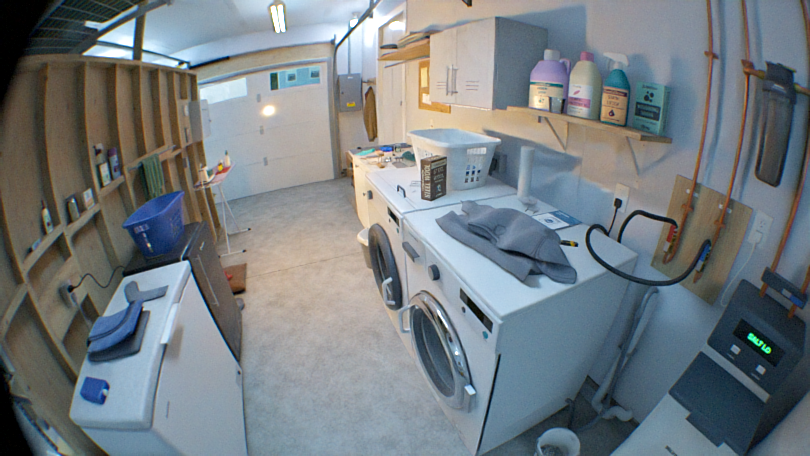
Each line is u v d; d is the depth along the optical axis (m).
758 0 0.316
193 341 0.961
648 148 0.960
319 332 1.925
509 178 1.790
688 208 0.828
